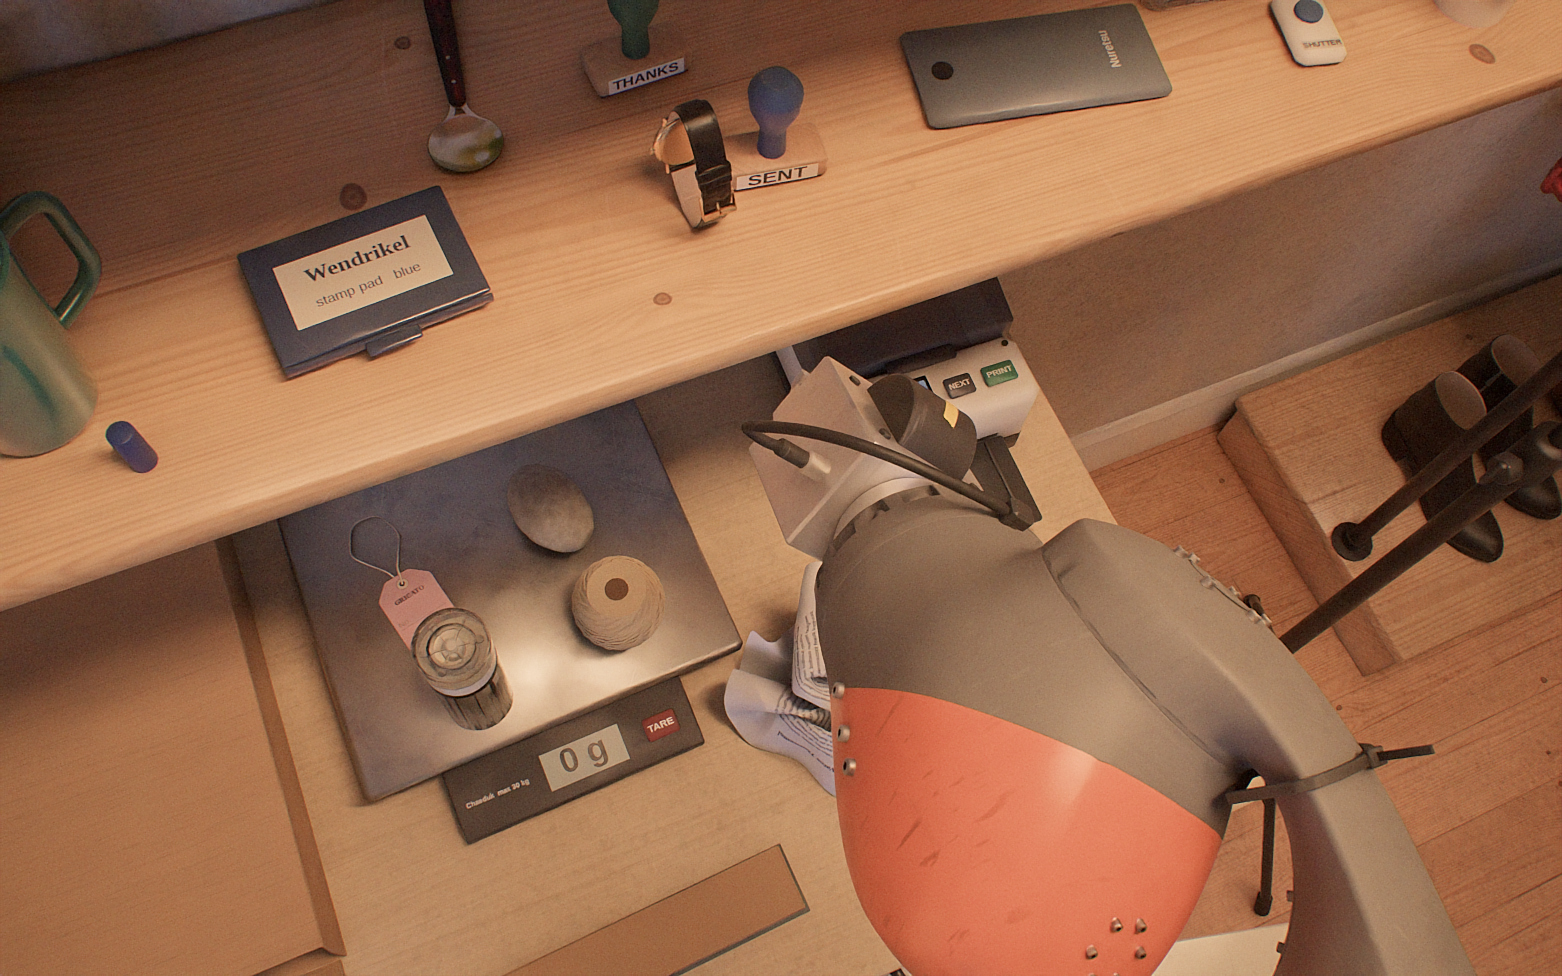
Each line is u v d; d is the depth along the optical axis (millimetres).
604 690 990
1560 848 1938
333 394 647
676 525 1053
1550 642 2079
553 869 970
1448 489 1961
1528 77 802
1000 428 1091
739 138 713
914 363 1050
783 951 958
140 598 964
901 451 573
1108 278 1549
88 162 693
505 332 669
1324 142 767
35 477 616
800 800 1006
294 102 721
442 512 1041
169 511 614
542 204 705
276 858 894
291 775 970
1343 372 2112
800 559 1091
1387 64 798
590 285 685
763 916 949
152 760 915
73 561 600
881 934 424
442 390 652
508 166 714
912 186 730
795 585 1081
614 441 1080
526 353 665
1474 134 1628
